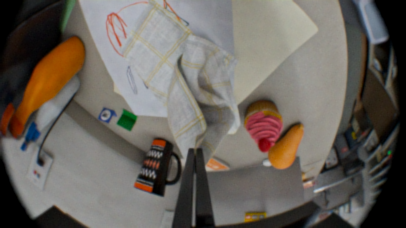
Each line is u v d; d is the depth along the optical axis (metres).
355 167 0.767
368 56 0.432
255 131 0.182
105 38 0.159
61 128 0.264
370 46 0.331
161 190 0.267
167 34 0.148
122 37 0.157
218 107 0.201
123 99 0.262
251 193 0.360
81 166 0.279
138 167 0.445
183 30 0.142
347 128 1.213
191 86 0.147
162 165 0.304
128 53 0.163
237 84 0.188
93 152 0.333
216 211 0.383
